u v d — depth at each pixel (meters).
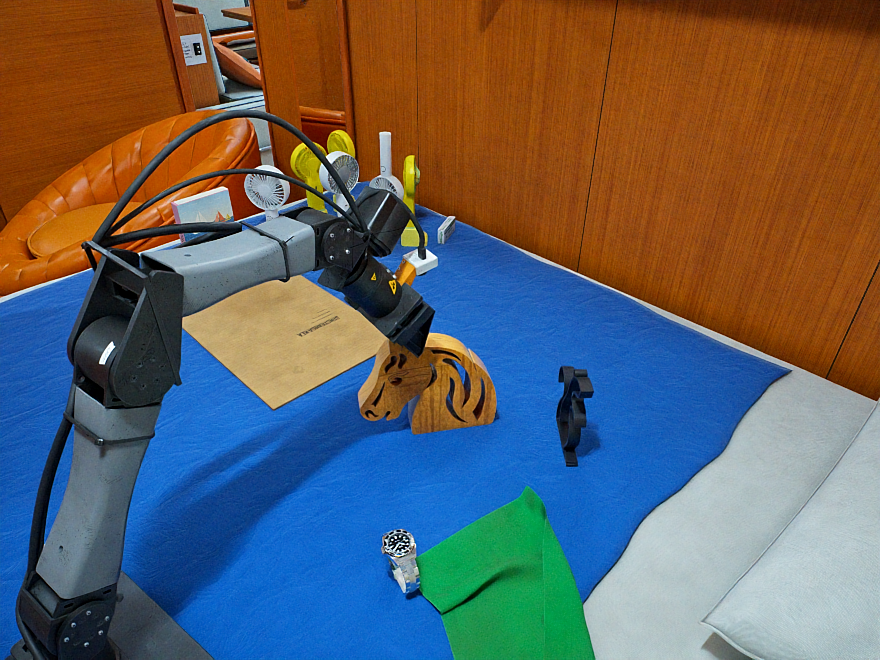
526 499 0.907
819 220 1.115
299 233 0.664
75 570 0.573
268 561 0.830
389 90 1.808
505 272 1.473
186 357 1.200
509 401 1.095
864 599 0.660
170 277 0.539
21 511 0.898
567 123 1.416
